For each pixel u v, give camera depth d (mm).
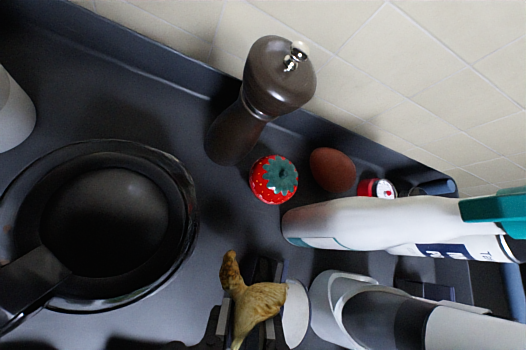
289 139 351
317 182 334
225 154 255
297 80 155
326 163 309
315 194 347
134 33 229
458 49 383
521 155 639
